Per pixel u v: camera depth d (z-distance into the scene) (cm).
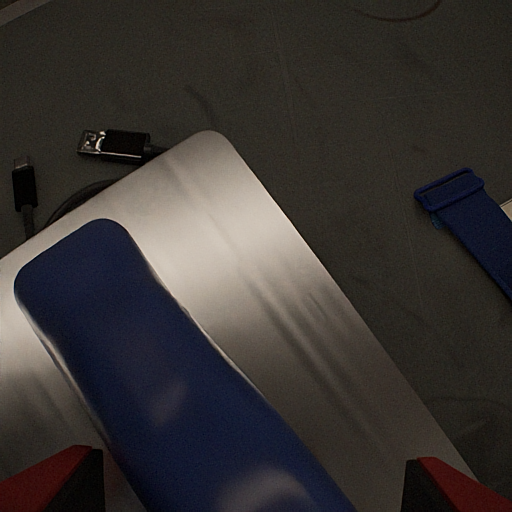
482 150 28.6
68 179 28.7
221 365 9.2
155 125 29.4
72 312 11.0
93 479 9.7
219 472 7.9
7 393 14.1
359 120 29.2
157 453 8.2
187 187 15.9
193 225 15.7
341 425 15.0
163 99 29.9
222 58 30.5
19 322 14.5
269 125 29.2
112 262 12.0
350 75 30.0
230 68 30.3
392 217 27.6
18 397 14.1
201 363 9.1
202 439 8.2
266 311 15.5
